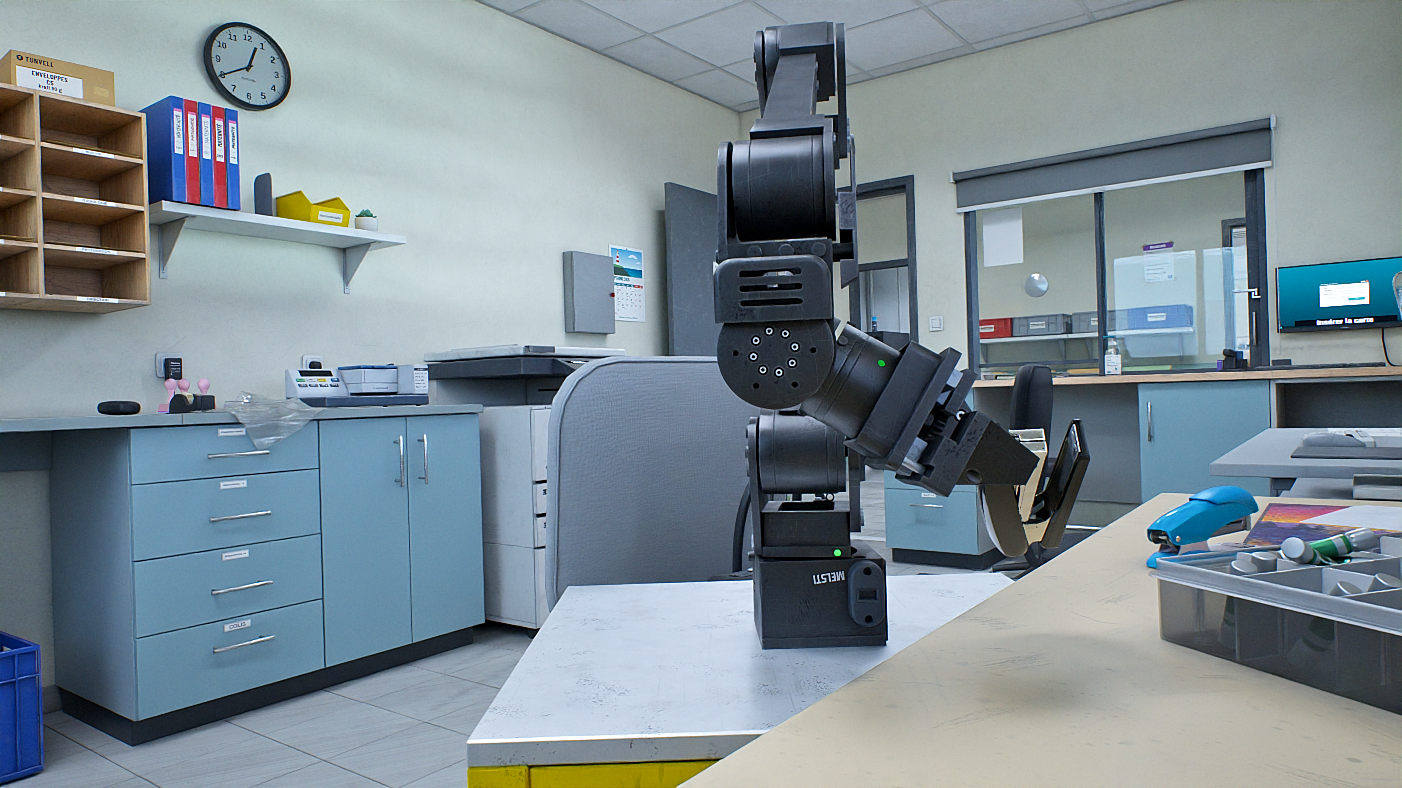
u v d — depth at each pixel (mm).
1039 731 413
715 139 5498
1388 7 3761
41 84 2457
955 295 4896
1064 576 744
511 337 4129
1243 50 4074
